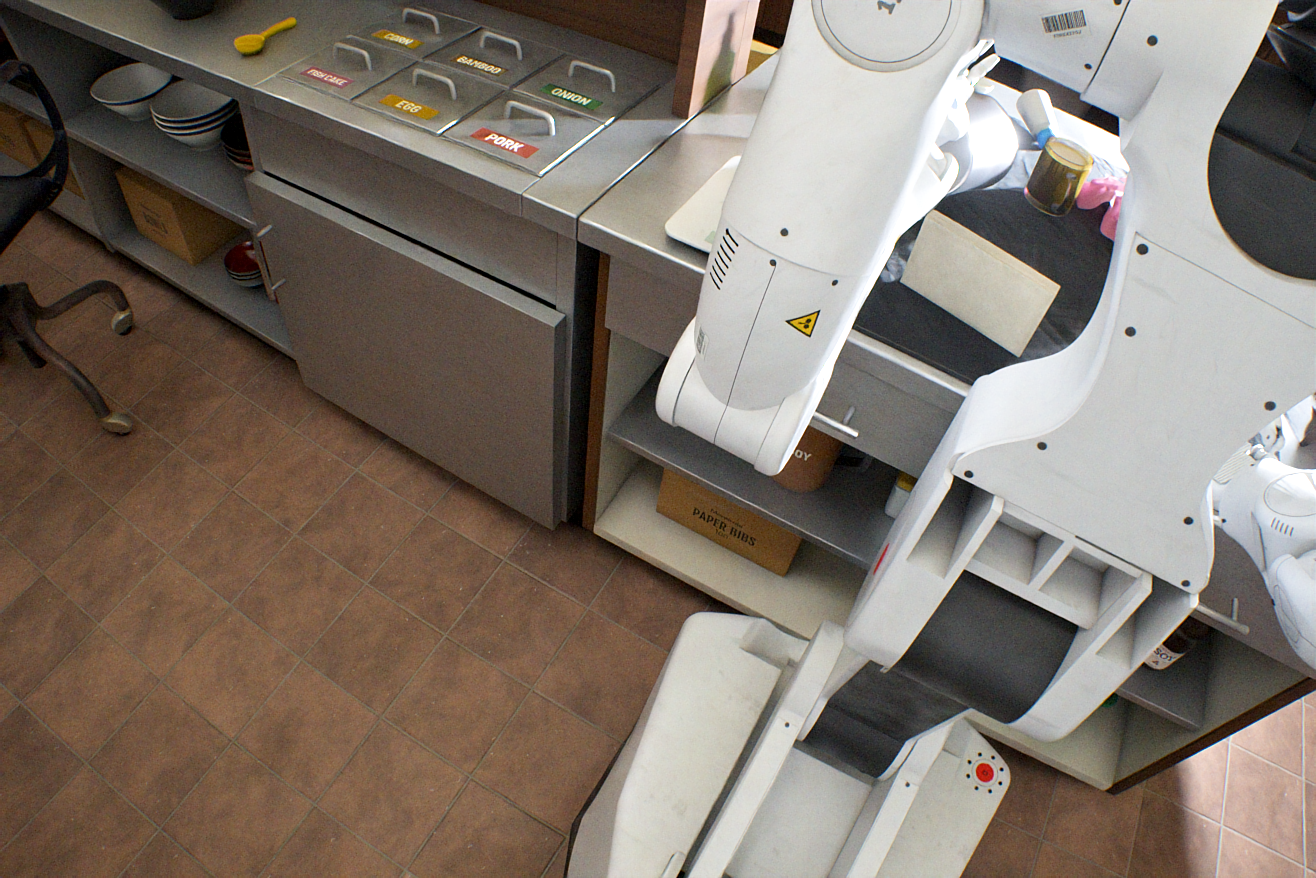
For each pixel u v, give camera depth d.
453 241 1.178
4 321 1.531
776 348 0.454
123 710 1.299
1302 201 0.331
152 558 1.500
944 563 0.558
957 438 0.533
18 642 1.337
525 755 1.383
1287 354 0.368
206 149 1.578
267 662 1.411
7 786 1.180
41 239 2.045
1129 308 0.400
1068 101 2.840
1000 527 0.578
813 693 0.945
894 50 0.369
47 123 1.626
